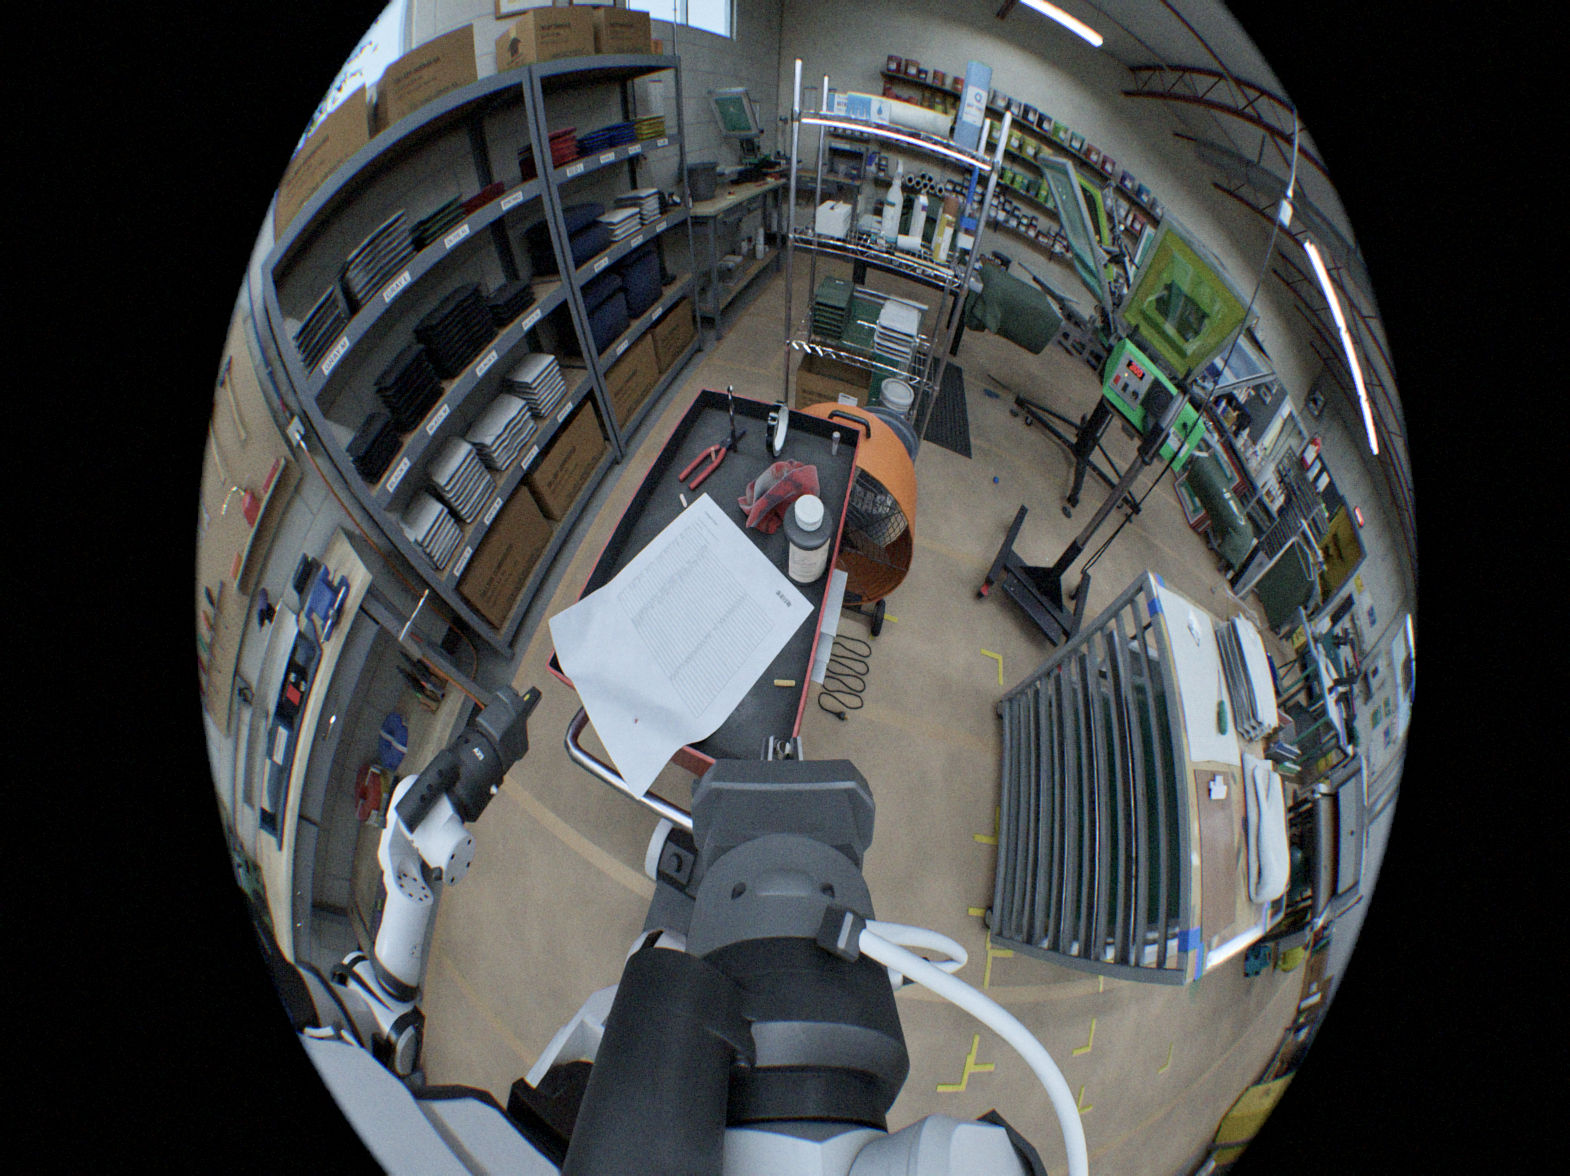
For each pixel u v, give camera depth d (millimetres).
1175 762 474
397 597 922
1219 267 540
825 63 2541
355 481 467
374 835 625
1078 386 3259
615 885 1027
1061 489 2248
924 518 1938
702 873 946
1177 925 457
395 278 415
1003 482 2177
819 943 83
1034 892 869
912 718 1420
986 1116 56
